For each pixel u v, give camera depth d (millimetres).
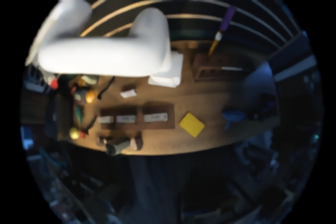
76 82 434
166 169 1169
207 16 217
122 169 1200
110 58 86
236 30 240
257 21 137
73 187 565
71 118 385
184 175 1146
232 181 1057
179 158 1175
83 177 1061
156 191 1139
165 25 128
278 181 841
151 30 104
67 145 1325
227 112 325
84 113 402
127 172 1192
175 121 368
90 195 639
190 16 227
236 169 1091
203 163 1146
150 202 1118
